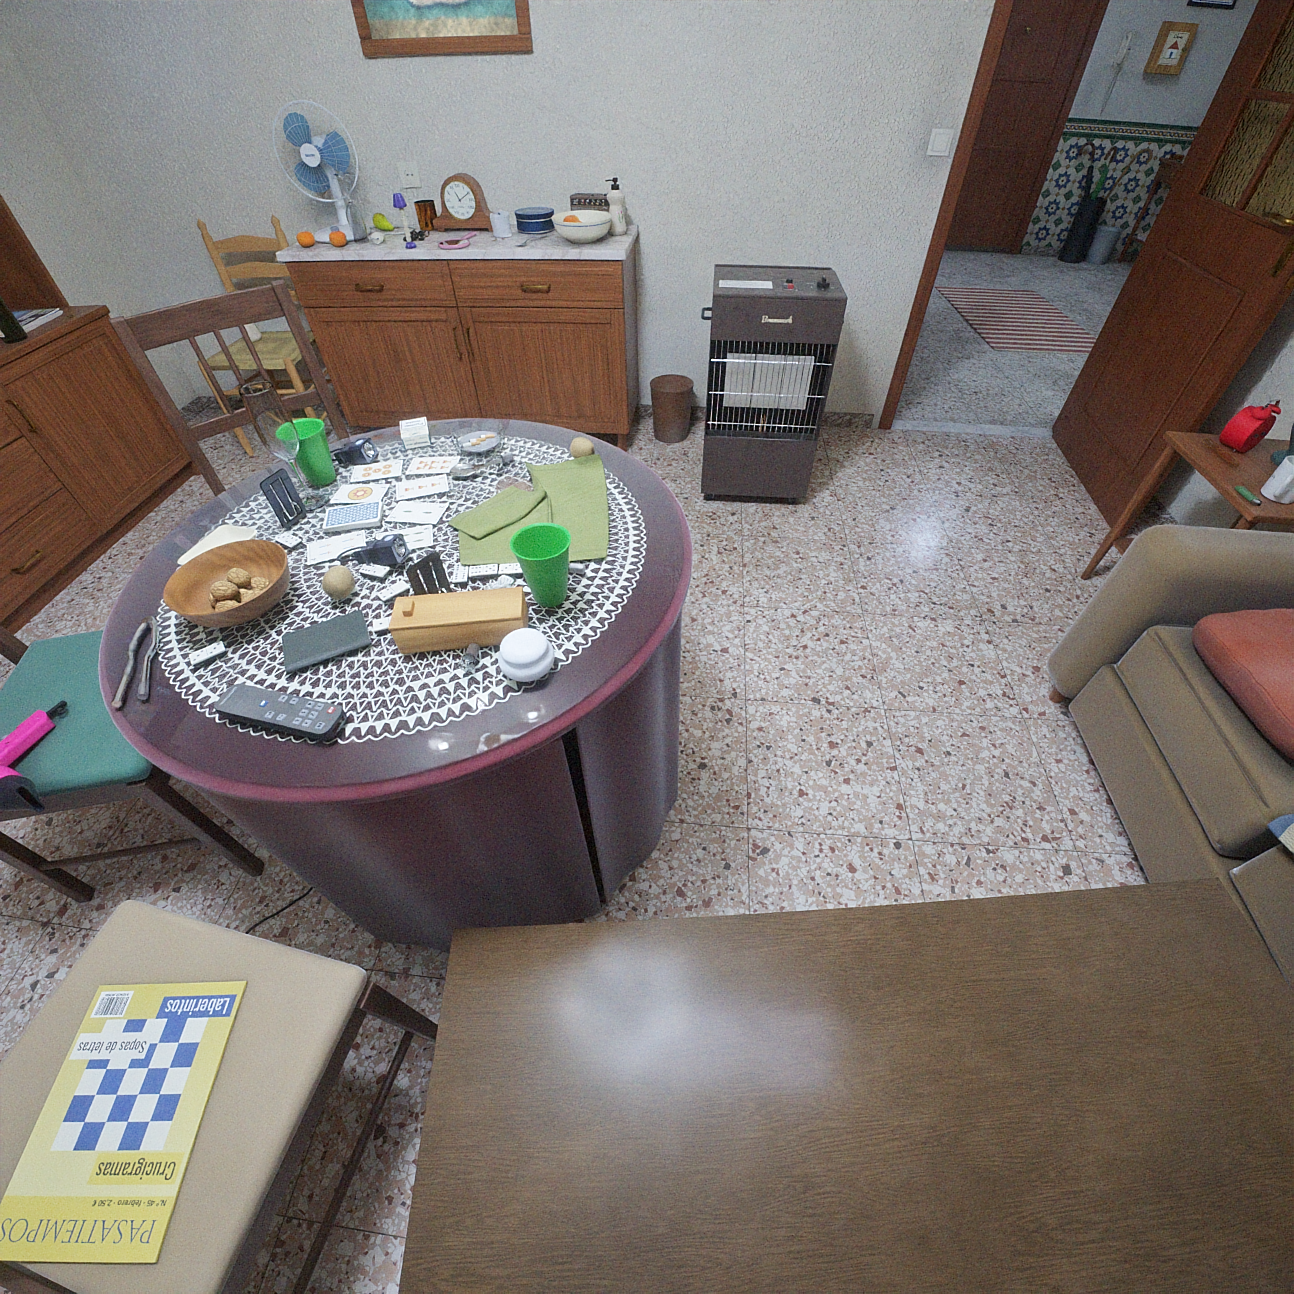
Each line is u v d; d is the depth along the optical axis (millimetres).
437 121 2068
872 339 2500
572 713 729
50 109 2091
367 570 900
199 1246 581
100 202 2330
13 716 1066
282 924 1254
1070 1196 624
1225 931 814
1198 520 2054
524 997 774
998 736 1578
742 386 2011
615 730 899
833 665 1759
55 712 1060
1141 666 1290
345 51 1933
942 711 1638
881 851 1362
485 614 767
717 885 1312
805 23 1793
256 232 2386
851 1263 593
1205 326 1813
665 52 1879
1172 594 1228
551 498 1042
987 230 5027
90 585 2047
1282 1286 561
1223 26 3882
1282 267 1529
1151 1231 600
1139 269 2170
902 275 2306
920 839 1381
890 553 2128
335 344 2317
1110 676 1382
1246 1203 610
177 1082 679
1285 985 762
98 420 2064
